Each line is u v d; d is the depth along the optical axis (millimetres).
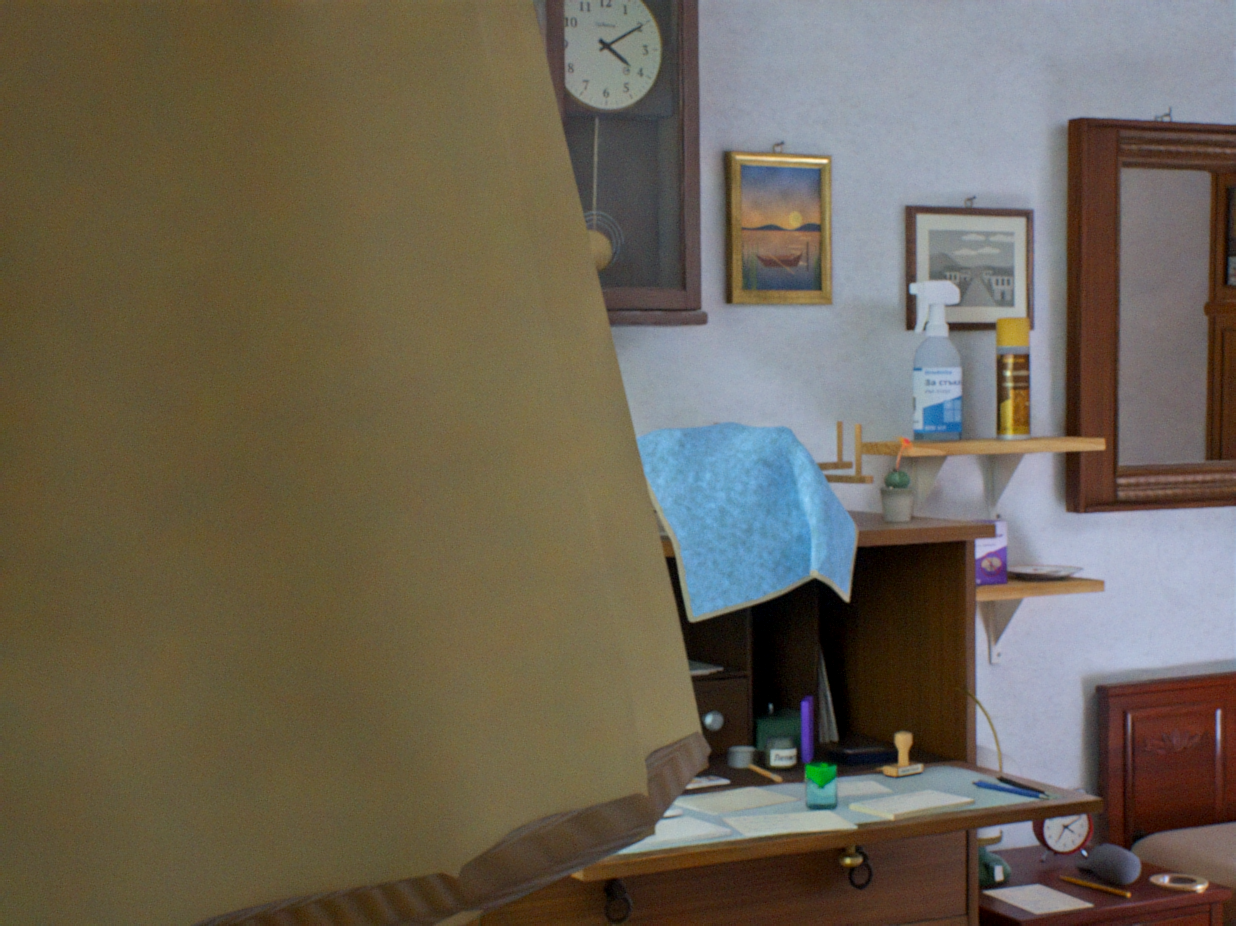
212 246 177
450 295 206
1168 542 3787
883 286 3490
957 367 3443
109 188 170
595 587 215
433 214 207
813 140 3419
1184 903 3278
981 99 3570
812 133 3418
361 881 174
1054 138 3643
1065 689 3689
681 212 3176
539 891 2766
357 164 193
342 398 182
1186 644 3813
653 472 2888
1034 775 3663
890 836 2648
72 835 153
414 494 188
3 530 154
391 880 176
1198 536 3819
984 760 3355
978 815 2710
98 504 162
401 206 203
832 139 3436
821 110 3425
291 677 173
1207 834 3646
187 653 167
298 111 185
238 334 177
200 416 173
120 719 159
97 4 174
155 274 173
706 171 3330
